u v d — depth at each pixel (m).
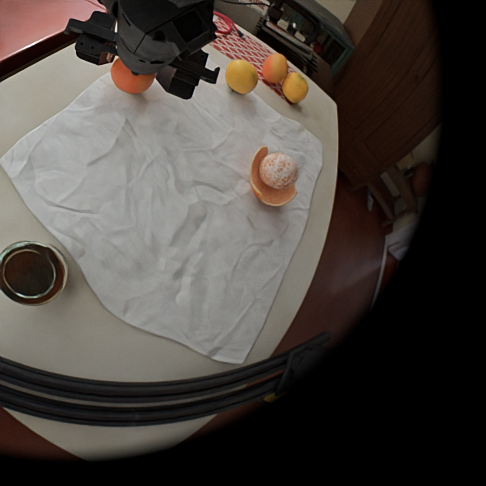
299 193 0.181
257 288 0.116
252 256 0.146
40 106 0.303
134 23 0.108
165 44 0.108
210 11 0.103
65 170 0.241
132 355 0.097
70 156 0.253
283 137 0.246
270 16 0.433
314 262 0.104
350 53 0.495
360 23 0.458
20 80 0.336
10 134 0.274
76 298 0.147
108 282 0.156
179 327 0.110
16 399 0.052
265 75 0.319
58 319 0.131
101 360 0.096
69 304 0.143
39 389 0.064
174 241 0.178
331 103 0.282
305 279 0.095
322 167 0.195
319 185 0.177
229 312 0.107
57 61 0.364
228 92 0.313
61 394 0.060
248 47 0.401
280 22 0.428
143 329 0.116
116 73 0.288
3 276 0.119
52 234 0.192
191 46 0.101
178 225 0.189
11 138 0.270
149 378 0.072
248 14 0.548
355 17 0.521
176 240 0.178
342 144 0.671
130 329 0.119
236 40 0.417
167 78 0.237
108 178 0.233
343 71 0.600
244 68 0.272
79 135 0.271
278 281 0.111
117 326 0.123
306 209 0.161
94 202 0.216
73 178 0.235
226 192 0.208
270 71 0.303
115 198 0.217
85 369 0.089
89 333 0.120
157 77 0.278
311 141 0.230
